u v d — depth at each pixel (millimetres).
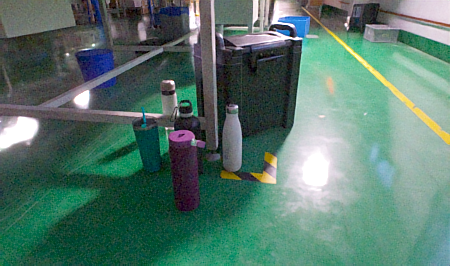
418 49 2942
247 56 1017
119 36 4075
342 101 1615
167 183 952
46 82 2042
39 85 1979
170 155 746
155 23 4783
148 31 4521
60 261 680
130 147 1173
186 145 725
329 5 7955
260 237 739
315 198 873
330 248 703
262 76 1068
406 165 1026
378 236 735
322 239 729
